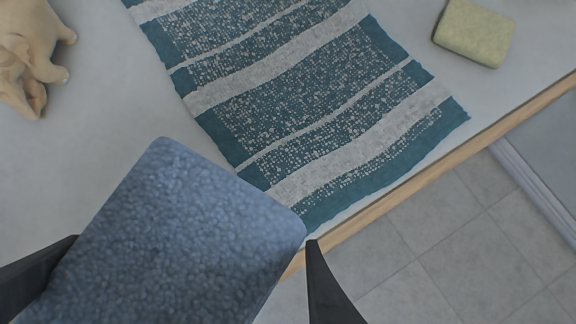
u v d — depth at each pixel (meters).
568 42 0.562
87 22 0.564
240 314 0.140
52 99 0.527
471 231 1.396
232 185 0.153
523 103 0.535
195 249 0.144
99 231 0.147
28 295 0.132
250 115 0.519
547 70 0.548
